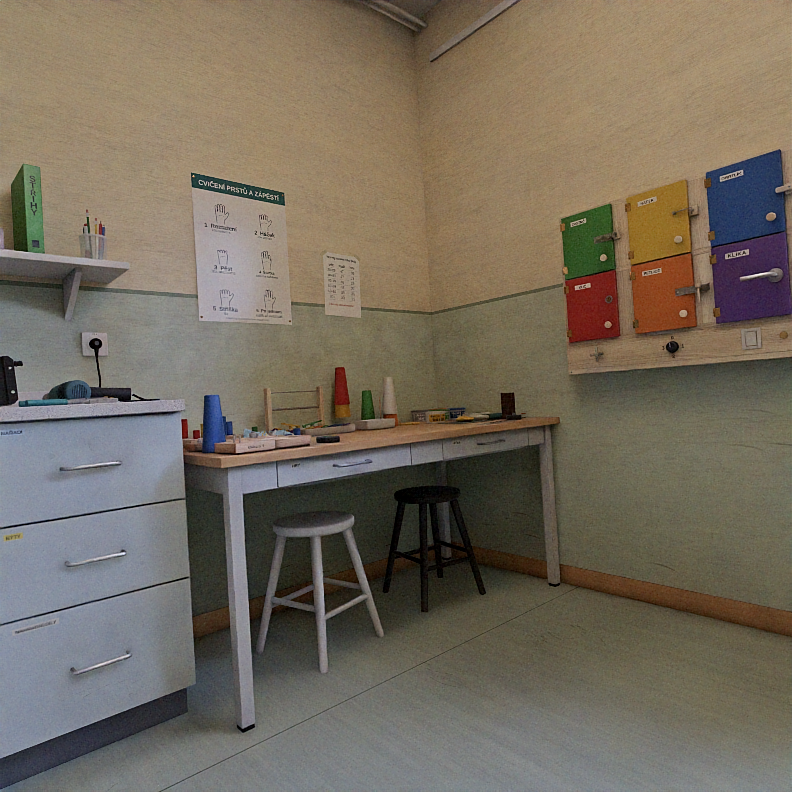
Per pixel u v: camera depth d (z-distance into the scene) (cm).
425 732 146.0
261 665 189.5
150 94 215.4
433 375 307.0
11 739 129.9
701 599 207.2
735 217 185.6
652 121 215.1
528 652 187.0
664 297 203.8
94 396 163.4
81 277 191.3
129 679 146.8
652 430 219.5
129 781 133.7
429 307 307.7
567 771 127.8
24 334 184.8
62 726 136.6
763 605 193.0
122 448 148.6
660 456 217.5
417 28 304.1
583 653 183.9
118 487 147.5
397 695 165.0
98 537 143.8
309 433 214.3
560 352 248.9
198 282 223.6
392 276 291.2
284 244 250.1
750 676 163.5
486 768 130.6
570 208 242.6
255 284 239.8
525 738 140.9
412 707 158.1
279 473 162.5
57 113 194.4
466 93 283.9
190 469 173.6
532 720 148.4
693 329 198.3
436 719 151.6
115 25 208.3
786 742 133.2
